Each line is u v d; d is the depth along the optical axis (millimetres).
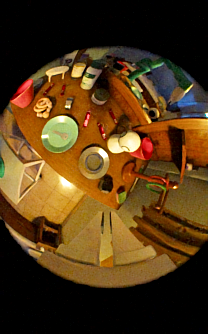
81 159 241
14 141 288
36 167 592
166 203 337
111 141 260
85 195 988
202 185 190
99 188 278
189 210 191
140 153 286
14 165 129
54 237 564
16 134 287
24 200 446
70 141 212
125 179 359
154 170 574
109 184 294
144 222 252
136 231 247
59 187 801
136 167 392
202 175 198
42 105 101
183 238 93
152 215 251
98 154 279
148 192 483
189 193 251
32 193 555
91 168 272
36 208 574
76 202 956
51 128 166
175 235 142
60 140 194
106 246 323
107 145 283
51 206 733
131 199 538
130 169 362
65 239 522
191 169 200
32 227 375
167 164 423
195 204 177
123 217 462
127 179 365
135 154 323
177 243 76
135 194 547
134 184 421
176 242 83
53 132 173
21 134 356
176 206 275
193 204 189
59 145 196
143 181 581
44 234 443
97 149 265
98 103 225
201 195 168
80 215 750
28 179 520
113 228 57
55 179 763
